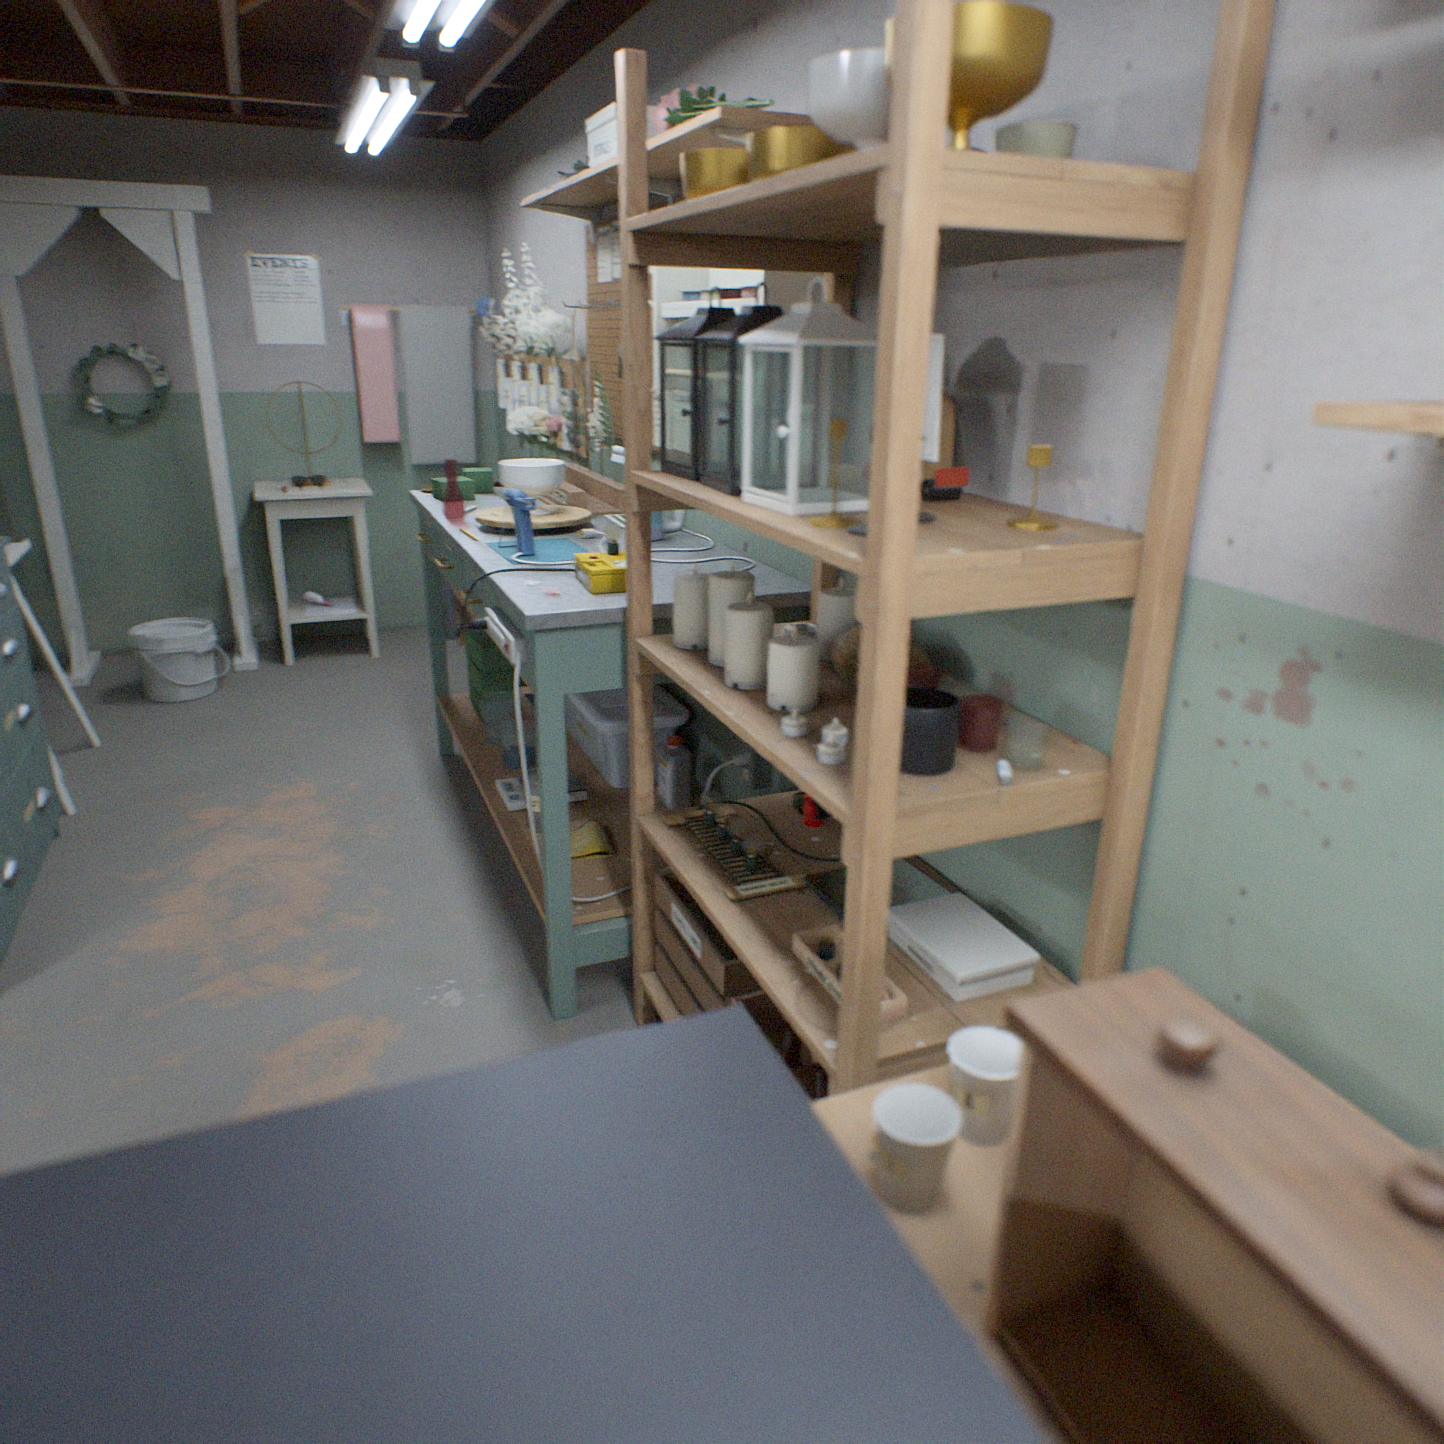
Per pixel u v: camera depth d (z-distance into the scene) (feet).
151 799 10.851
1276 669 3.904
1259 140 3.705
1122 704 4.418
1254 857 4.098
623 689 10.017
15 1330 1.990
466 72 12.822
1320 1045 3.919
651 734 6.676
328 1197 2.311
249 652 15.393
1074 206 3.620
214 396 14.252
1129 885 4.639
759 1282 2.121
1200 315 3.819
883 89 3.952
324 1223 2.244
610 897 7.672
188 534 15.516
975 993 4.972
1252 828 4.091
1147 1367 2.727
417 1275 2.124
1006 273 5.033
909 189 3.244
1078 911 5.103
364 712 13.406
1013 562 3.999
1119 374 4.446
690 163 5.266
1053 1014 2.461
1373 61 3.302
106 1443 1.791
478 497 10.801
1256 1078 2.256
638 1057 2.776
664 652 6.122
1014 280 4.986
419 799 10.951
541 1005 7.636
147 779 11.328
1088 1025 2.424
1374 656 3.541
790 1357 1.965
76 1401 1.860
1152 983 2.586
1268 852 4.034
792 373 4.486
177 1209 2.272
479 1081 2.677
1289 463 3.751
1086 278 4.555
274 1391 1.885
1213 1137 2.087
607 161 7.971
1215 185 3.690
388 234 15.283
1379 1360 1.641
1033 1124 2.621
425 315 15.811
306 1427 1.824
